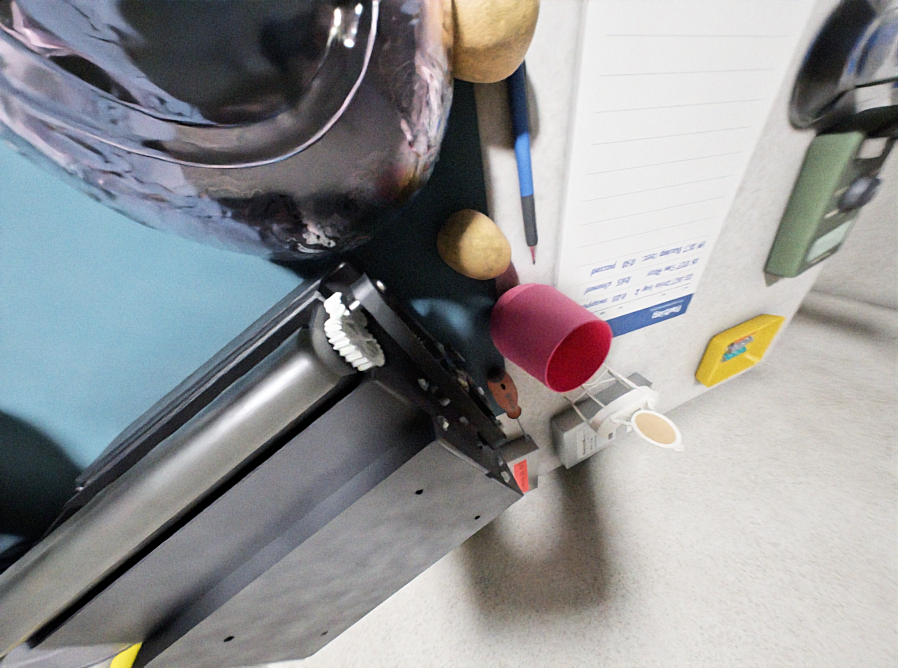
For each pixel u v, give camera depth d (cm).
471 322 23.2
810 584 30.0
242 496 10.7
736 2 17.6
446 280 20.5
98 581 10.3
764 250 34.0
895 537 31.8
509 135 17.3
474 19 10.6
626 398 28.2
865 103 27.3
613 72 17.1
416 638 32.3
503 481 15.1
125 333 15.2
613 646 29.0
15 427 15.6
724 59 19.3
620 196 21.9
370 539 13.3
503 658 29.8
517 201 19.7
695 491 39.2
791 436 42.9
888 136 26.0
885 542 31.6
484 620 32.4
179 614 12.8
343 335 10.1
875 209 59.2
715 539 34.6
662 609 30.5
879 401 44.9
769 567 31.7
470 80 13.5
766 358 56.2
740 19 18.3
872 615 27.6
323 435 10.6
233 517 11.1
